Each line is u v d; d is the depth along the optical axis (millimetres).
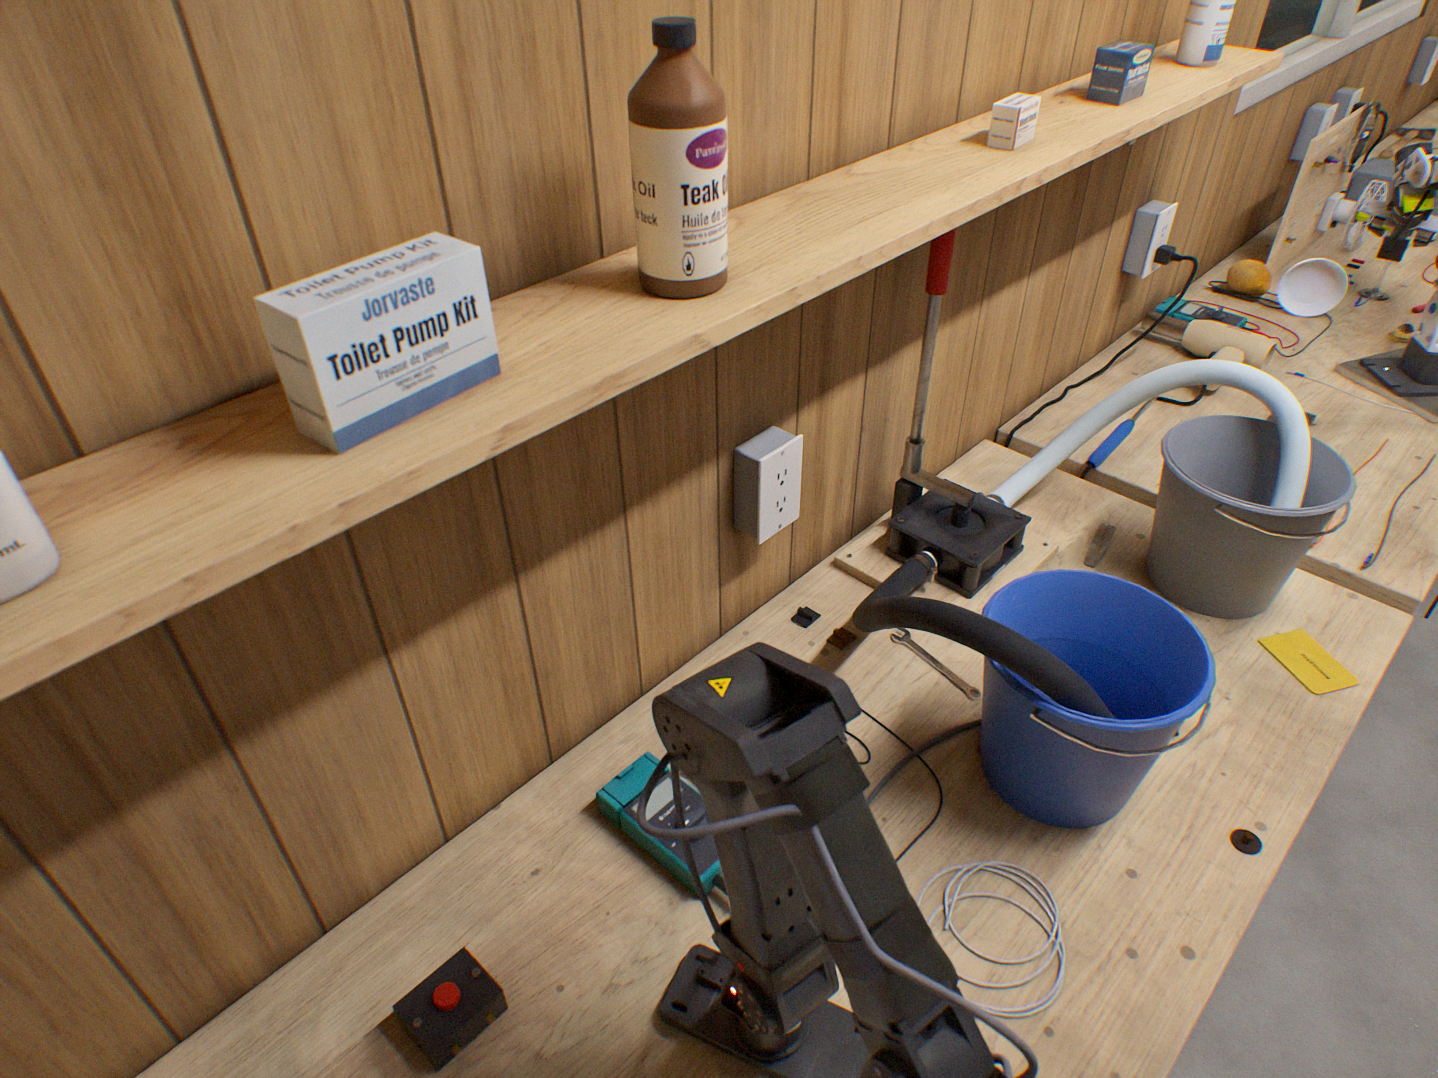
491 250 733
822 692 622
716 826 563
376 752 871
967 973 884
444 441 588
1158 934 913
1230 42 1672
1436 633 2511
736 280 777
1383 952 1829
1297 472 1218
